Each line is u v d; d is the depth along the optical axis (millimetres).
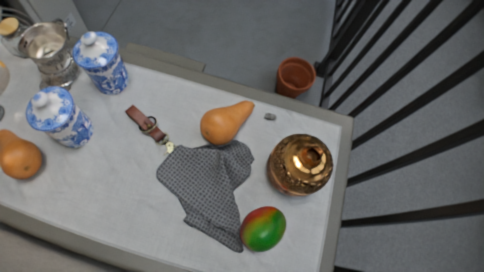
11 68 502
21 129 464
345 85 1886
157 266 419
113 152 470
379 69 1972
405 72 529
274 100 540
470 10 357
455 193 1707
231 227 429
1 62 475
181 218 447
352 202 1611
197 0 1292
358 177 596
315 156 398
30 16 752
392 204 1633
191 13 1261
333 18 1222
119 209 440
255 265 435
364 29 820
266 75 1189
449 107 1941
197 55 1185
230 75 1170
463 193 1714
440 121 1886
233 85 541
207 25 1246
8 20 452
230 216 443
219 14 1276
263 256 441
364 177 571
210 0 1301
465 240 1604
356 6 970
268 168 441
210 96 527
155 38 1192
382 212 1610
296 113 535
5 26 447
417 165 1743
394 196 1652
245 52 1218
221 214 444
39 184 437
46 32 450
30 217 419
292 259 444
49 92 384
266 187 479
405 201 1649
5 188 427
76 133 425
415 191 1679
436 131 1852
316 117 538
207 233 438
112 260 414
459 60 2131
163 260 422
